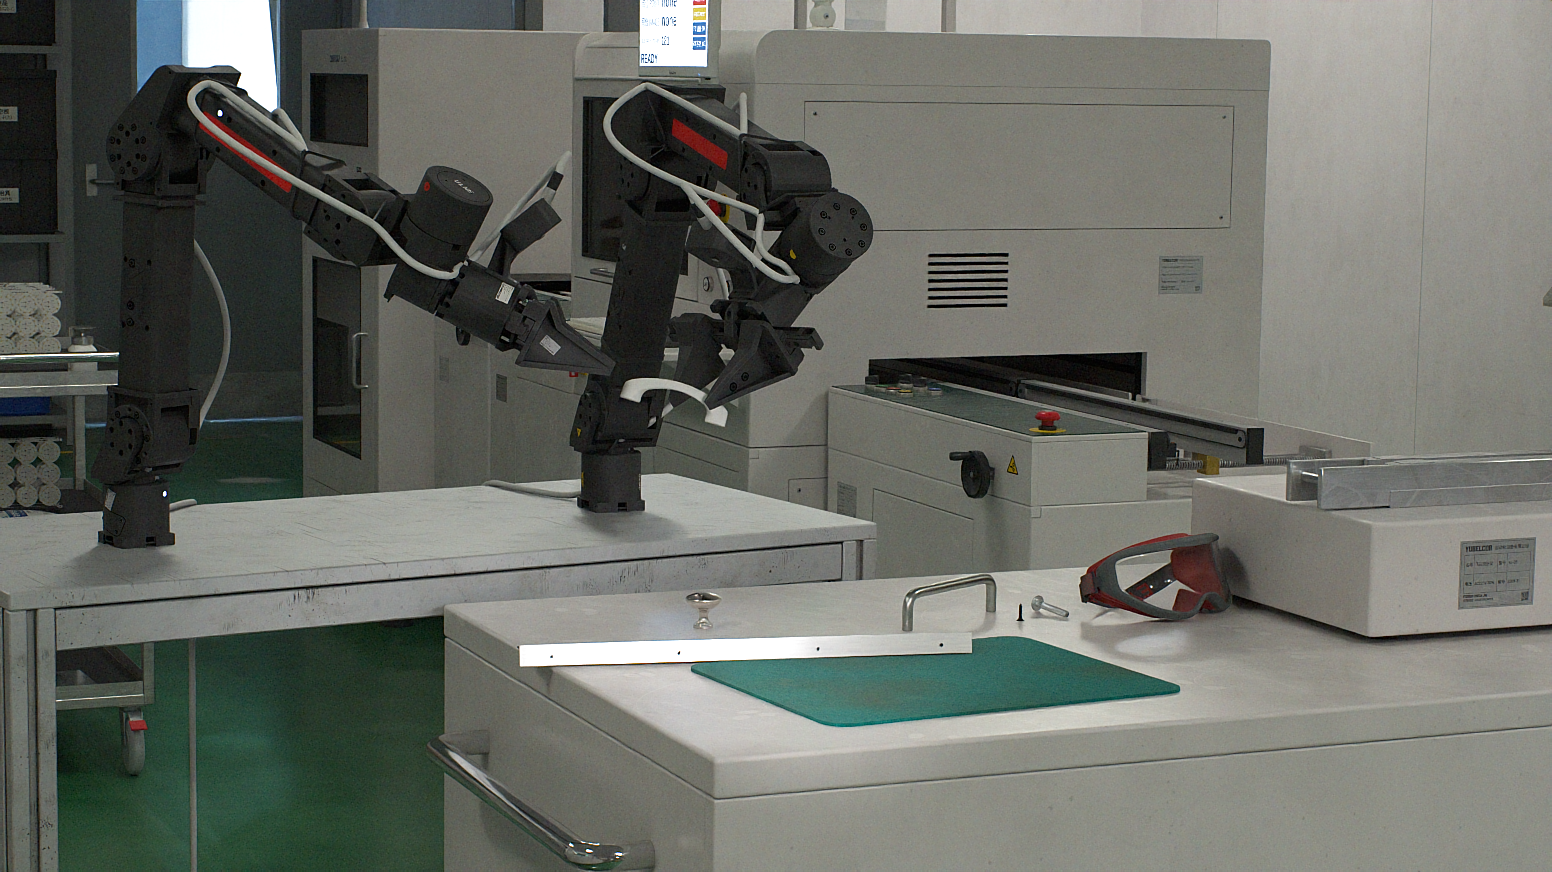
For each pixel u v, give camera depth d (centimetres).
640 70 561.9
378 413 785.5
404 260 253.2
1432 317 853.0
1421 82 854.1
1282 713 230.2
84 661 658.1
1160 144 581.3
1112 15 992.7
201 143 266.8
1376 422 880.1
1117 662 248.7
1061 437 486.3
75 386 612.7
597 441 305.8
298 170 260.4
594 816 235.3
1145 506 494.0
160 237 271.1
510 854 255.4
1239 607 275.5
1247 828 230.0
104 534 278.2
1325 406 904.4
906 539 528.6
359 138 854.1
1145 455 492.9
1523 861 240.9
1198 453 514.6
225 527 289.3
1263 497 271.5
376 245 256.0
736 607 271.6
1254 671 245.8
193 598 261.0
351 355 860.5
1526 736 239.5
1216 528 278.9
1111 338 581.9
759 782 213.2
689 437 581.9
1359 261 885.4
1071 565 489.8
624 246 294.2
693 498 313.8
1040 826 222.7
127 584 257.4
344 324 858.6
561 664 243.4
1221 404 593.5
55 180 1152.0
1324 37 898.3
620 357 296.9
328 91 849.0
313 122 839.4
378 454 786.8
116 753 646.9
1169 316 586.5
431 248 253.2
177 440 275.6
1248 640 259.3
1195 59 582.1
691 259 577.8
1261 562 272.0
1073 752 223.1
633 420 300.6
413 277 254.6
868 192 557.9
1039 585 285.7
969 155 565.3
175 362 274.8
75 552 273.2
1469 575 260.0
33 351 648.0
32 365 634.6
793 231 261.4
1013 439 490.1
